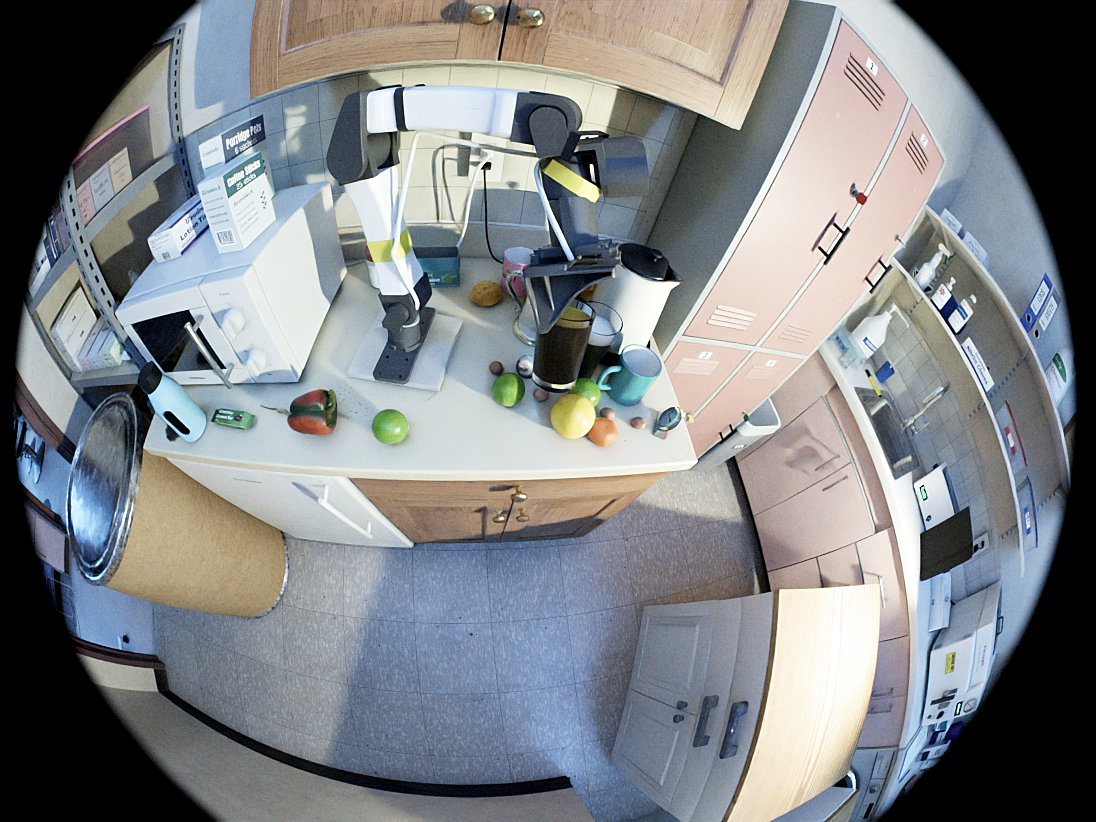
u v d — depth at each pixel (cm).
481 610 112.6
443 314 69.0
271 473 49.1
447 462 51.3
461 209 71.4
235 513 76.5
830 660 46.6
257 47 11.3
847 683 41.1
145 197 28.6
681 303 70.5
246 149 29.8
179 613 63.7
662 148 60.4
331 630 92.9
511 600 117.0
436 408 56.2
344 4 12.4
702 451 141.2
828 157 32.7
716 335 74.6
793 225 47.0
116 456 29.2
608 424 56.5
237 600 67.2
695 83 28.5
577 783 71.3
